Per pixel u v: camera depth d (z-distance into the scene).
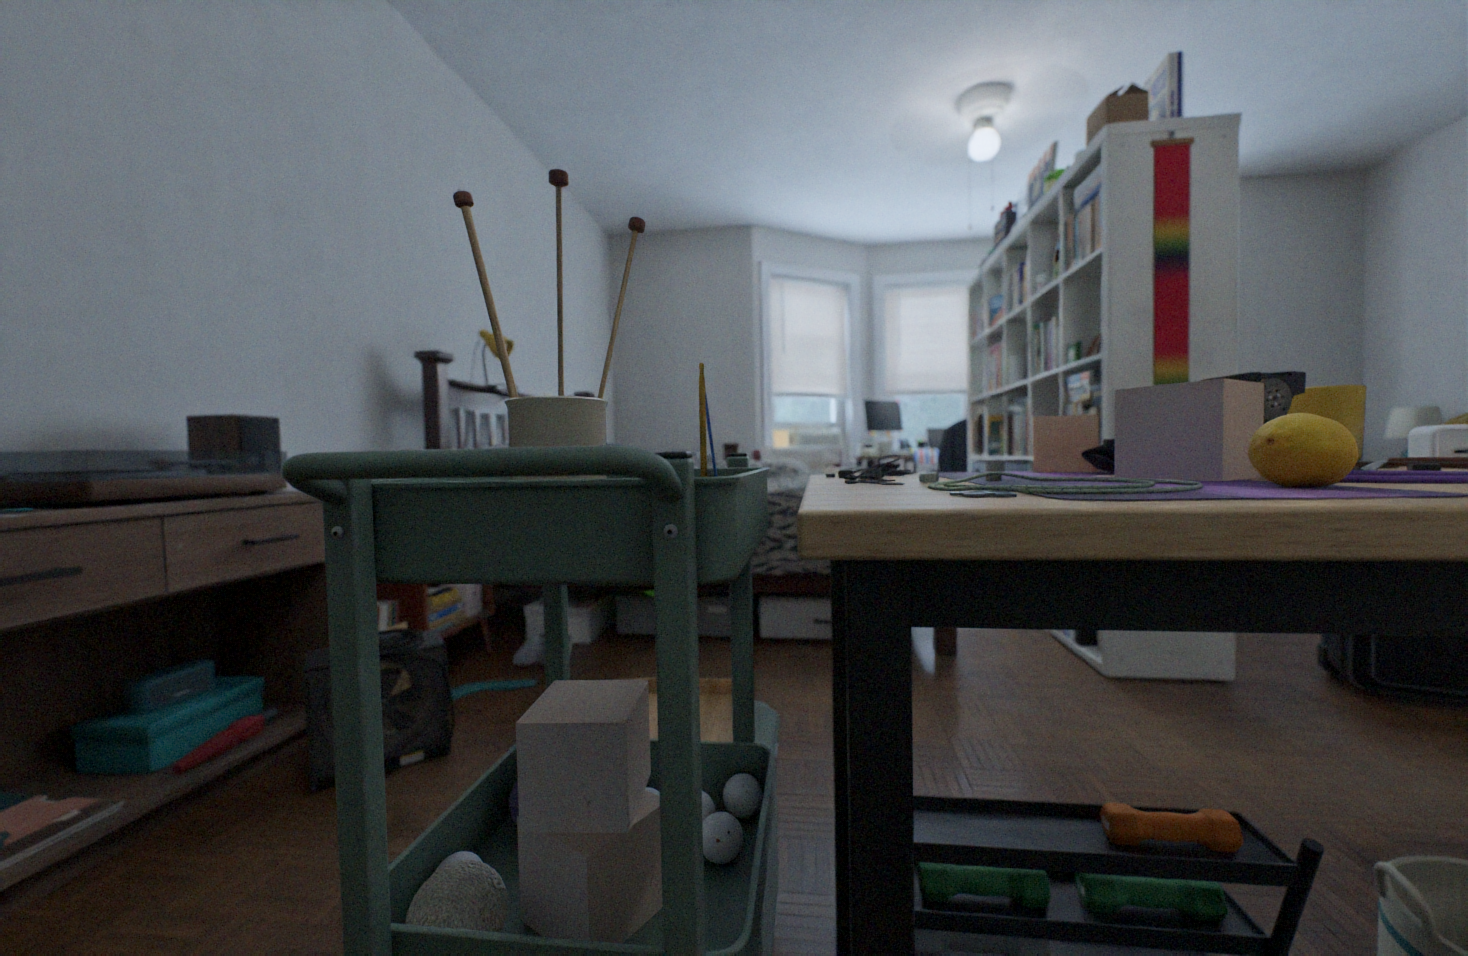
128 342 1.523
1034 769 1.432
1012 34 2.749
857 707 0.378
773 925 0.890
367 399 2.330
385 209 2.446
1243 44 2.851
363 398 2.310
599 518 0.380
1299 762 1.438
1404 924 0.733
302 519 1.561
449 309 2.863
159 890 1.085
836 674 0.889
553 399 0.393
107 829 1.141
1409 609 0.342
